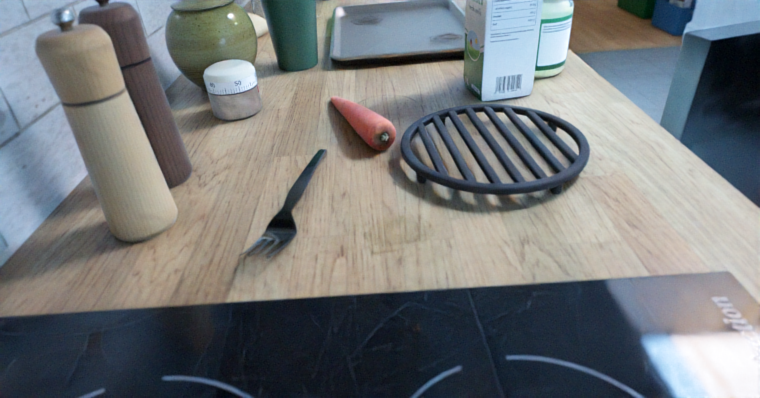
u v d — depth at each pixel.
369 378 0.275
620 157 0.468
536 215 0.400
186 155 0.484
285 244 0.378
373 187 0.453
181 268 0.374
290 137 0.554
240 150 0.535
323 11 1.078
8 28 0.421
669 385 0.259
